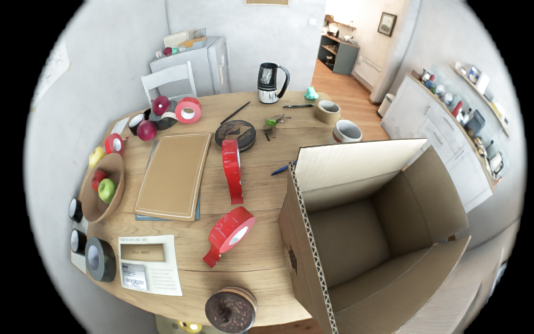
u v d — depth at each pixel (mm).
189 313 190
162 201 324
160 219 301
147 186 341
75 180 262
